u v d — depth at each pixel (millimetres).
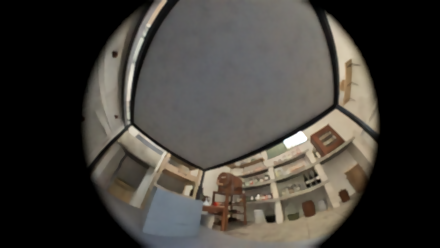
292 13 117
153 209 184
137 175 627
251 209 1484
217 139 585
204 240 193
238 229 774
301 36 174
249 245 163
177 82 339
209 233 284
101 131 227
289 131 516
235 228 815
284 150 1979
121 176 445
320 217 389
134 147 546
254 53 260
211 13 156
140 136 882
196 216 300
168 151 721
